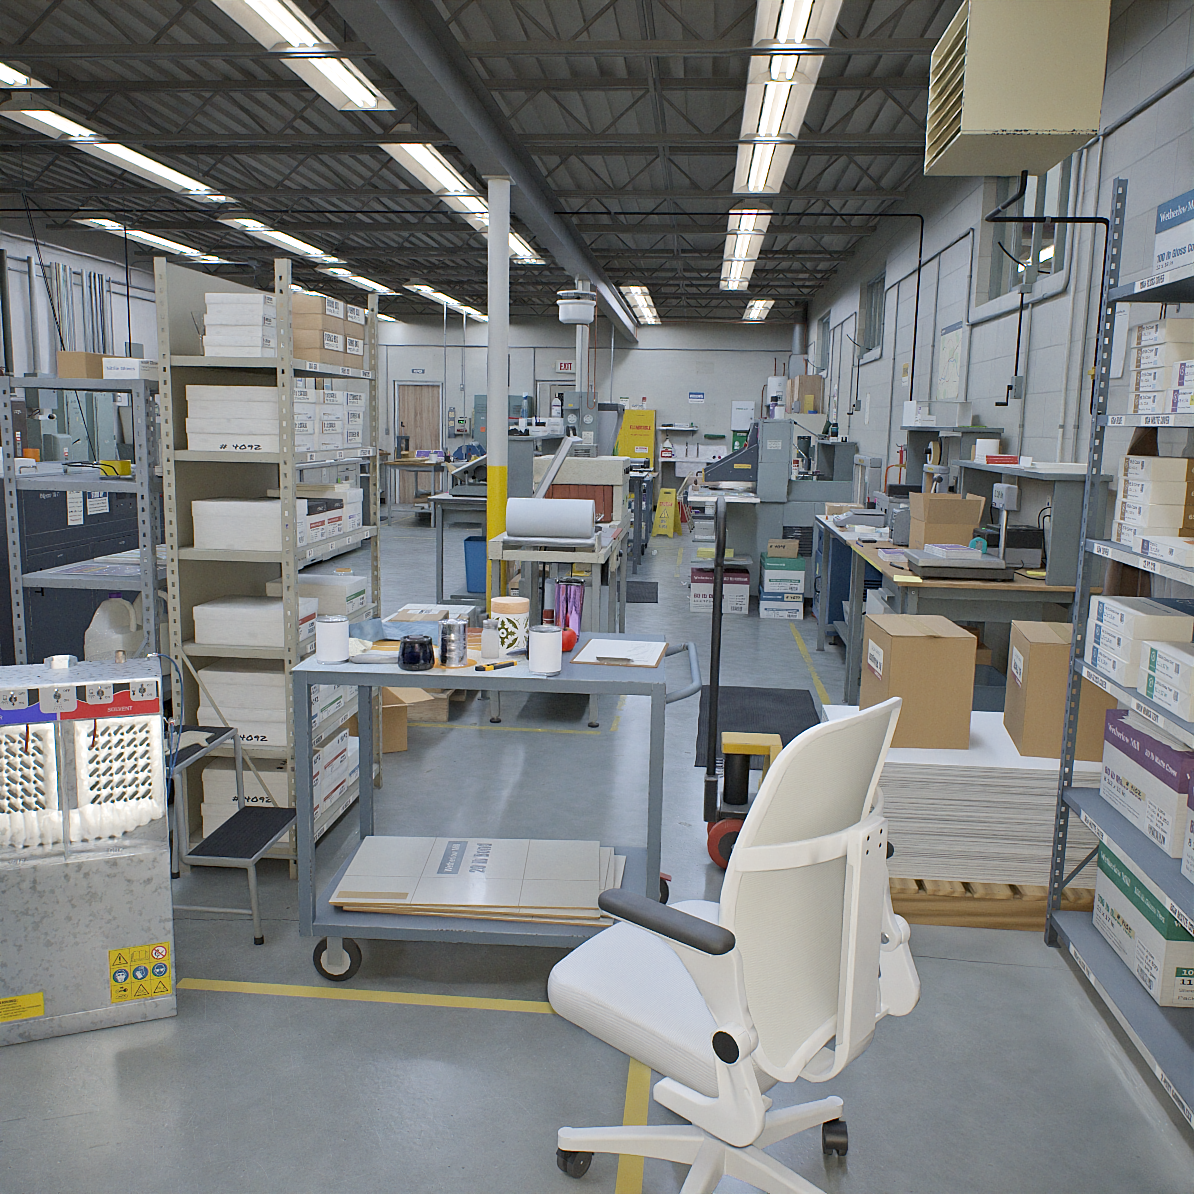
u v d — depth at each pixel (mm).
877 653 3552
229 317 3295
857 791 1926
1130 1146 2284
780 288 14828
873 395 10105
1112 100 4328
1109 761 2981
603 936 2159
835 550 7306
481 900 2884
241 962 2970
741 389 17837
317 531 3683
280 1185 2114
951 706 3407
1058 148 3430
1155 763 2703
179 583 3458
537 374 18091
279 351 3246
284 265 3206
